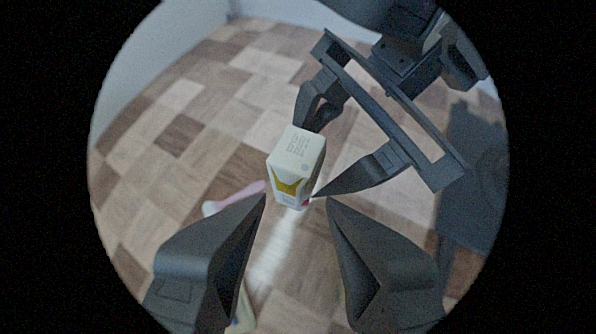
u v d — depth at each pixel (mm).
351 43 652
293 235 363
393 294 55
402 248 66
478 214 331
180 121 500
